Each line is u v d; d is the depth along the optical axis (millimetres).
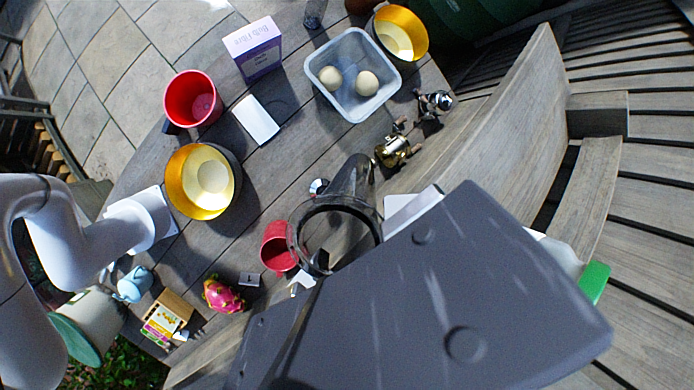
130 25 803
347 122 443
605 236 120
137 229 288
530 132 171
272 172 429
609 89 174
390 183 461
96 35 725
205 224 416
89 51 738
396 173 476
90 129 878
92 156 919
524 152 173
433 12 745
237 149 403
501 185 170
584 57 276
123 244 244
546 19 544
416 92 450
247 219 436
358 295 53
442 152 390
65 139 812
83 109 827
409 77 455
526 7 422
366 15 399
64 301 537
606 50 194
